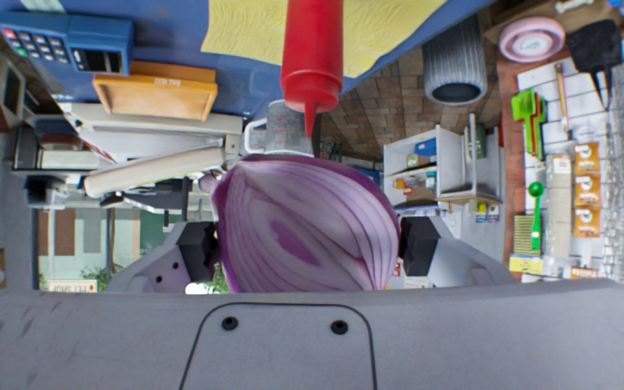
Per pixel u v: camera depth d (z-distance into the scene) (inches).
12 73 59.85
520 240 46.96
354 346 2.19
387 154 142.55
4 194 94.25
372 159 167.86
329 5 8.45
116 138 27.50
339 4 8.75
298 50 8.52
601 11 25.80
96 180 22.70
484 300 2.44
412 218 4.18
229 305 2.56
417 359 2.06
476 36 41.96
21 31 9.78
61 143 89.55
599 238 34.77
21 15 9.42
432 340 2.18
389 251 4.17
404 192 145.86
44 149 102.70
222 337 2.30
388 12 12.06
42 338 2.25
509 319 2.25
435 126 110.09
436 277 4.04
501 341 2.10
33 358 2.08
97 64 13.14
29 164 99.11
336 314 2.44
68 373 2.00
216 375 2.04
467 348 2.09
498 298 2.44
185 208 41.32
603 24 24.76
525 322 2.21
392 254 4.20
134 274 3.38
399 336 2.23
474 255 3.42
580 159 34.72
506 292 2.51
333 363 2.09
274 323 2.39
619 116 29.96
